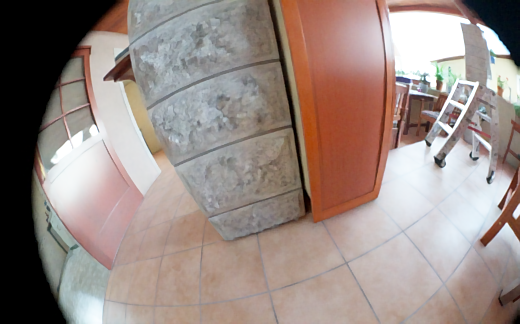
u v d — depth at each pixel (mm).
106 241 598
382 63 336
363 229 635
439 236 489
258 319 415
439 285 338
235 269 584
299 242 649
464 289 262
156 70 221
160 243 740
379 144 544
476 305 172
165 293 485
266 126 451
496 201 432
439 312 261
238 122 413
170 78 265
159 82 250
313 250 607
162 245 726
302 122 415
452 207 571
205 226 809
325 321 384
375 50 304
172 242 739
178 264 618
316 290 476
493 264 226
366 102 419
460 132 610
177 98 310
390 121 484
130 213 997
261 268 577
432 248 463
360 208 730
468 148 1001
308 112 394
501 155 725
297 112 426
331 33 260
